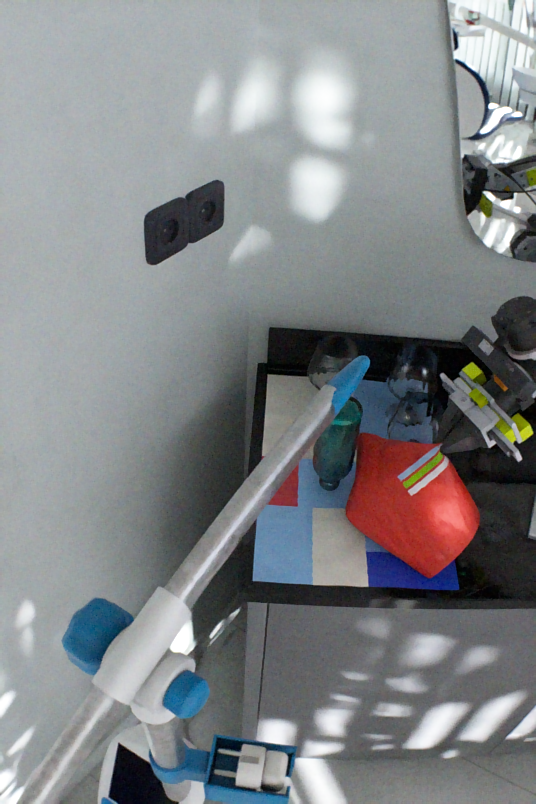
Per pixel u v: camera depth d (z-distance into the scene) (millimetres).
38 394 860
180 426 1205
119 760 595
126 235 866
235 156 979
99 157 757
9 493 891
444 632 1025
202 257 1033
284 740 1389
